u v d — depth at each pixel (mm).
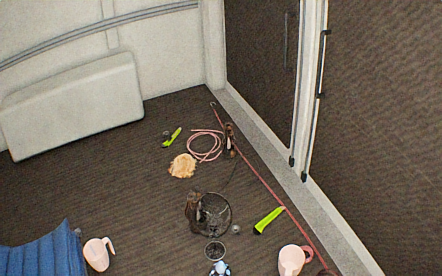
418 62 508
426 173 549
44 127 1395
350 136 831
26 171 1367
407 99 572
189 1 1565
